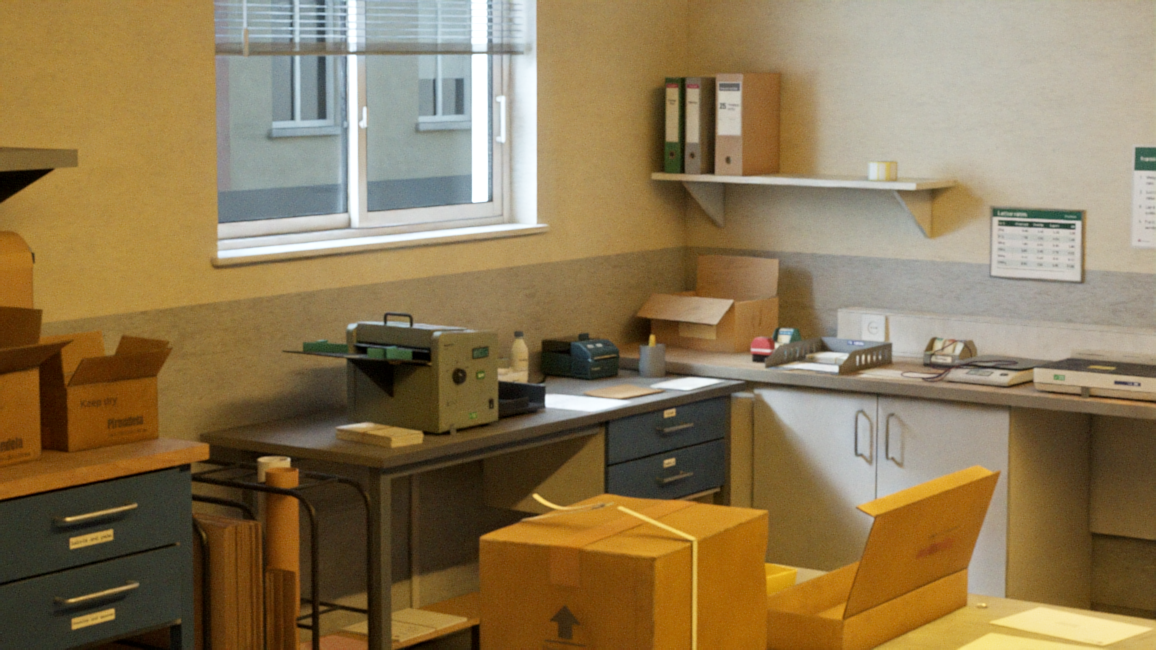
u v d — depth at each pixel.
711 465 7.220
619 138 7.814
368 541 5.825
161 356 5.302
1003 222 7.463
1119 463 7.264
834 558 7.223
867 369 7.287
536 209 7.475
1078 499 7.266
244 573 5.415
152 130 6.128
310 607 6.745
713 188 8.002
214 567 5.380
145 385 5.328
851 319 7.694
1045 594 7.119
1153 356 6.845
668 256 8.095
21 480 4.876
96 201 5.989
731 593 3.727
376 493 6.007
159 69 6.133
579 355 7.331
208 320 6.338
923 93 7.593
